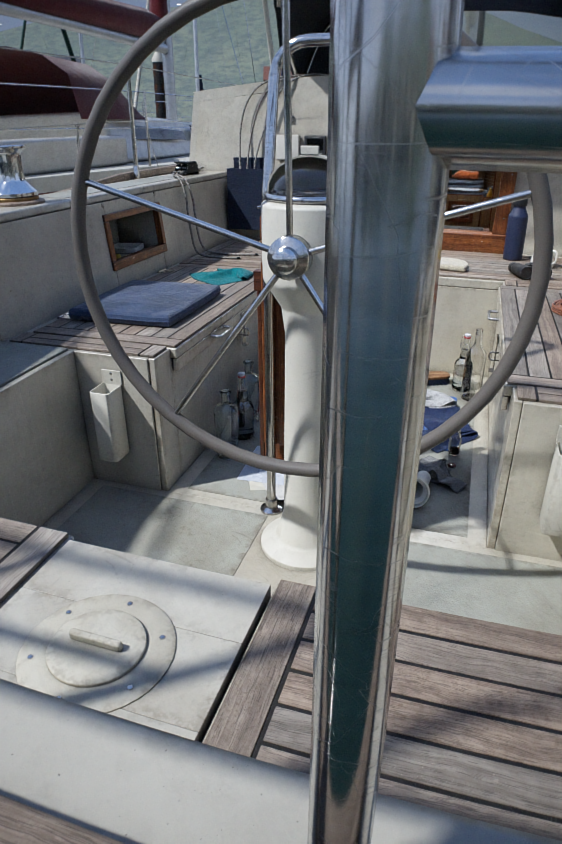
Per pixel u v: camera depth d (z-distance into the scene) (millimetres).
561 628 1258
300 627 721
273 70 1235
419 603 1335
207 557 1483
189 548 1515
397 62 102
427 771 553
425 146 109
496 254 2829
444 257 2650
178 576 807
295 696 632
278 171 1179
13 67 5930
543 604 1325
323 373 141
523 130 102
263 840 288
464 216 11420
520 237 2642
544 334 1733
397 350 125
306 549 1458
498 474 1471
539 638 699
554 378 1430
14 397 1438
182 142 7379
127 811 300
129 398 1649
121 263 2251
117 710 617
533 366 1501
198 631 718
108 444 1643
